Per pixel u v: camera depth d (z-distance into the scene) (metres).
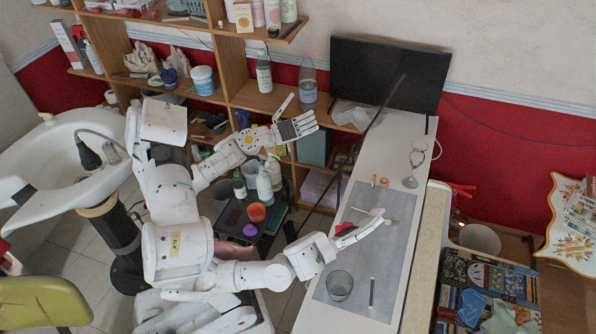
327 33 1.770
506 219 2.205
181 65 2.080
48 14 2.110
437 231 1.347
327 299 1.205
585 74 1.488
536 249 2.186
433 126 1.777
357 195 1.499
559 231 1.604
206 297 1.015
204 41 2.050
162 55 2.250
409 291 1.195
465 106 1.784
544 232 1.989
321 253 1.049
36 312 1.312
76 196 1.348
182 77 2.121
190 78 2.129
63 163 1.676
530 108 1.674
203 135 2.287
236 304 1.467
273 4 1.536
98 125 1.636
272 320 1.951
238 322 1.491
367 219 1.067
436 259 1.270
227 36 1.782
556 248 1.644
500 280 1.588
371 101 1.815
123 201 2.539
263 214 1.991
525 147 1.822
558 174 1.829
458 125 1.871
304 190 2.293
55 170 1.647
